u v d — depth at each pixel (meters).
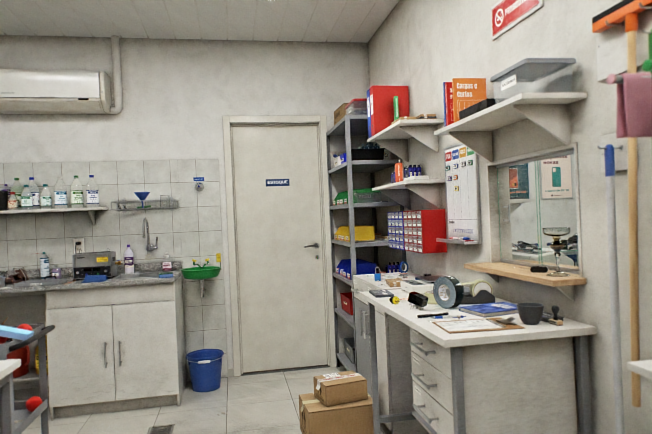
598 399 1.789
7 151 3.941
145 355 3.560
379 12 3.793
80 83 3.841
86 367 3.493
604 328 1.742
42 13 3.575
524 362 1.784
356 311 3.539
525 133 2.148
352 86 4.419
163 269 4.052
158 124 4.135
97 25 3.821
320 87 4.370
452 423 1.747
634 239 1.512
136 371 3.550
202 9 3.606
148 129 4.122
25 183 3.953
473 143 2.399
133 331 3.547
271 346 4.354
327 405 2.908
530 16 2.081
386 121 3.445
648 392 1.572
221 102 4.223
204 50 4.201
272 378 4.143
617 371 1.604
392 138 3.487
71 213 4.010
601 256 1.740
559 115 1.857
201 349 4.114
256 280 4.333
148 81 4.123
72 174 4.012
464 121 2.155
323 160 4.361
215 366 3.905
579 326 1.792
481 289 2.299
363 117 3.636
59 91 3.815
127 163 4.083
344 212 4.403
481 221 2.557
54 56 4.002
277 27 4.001
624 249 1.638
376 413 2.763
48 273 3.914
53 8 3.500
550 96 1.748
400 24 3.601
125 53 4.093
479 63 2.509
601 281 1.745
